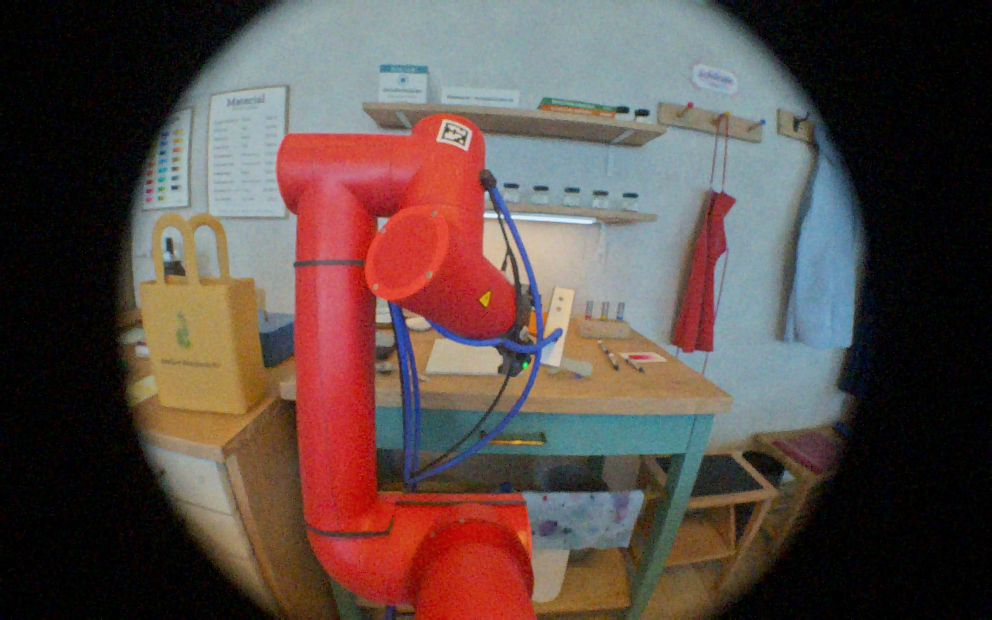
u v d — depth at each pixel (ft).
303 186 0.905
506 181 3.464
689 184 3.523
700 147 3.430
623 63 3.208
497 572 0.742
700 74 3.232
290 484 2.129
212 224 1.721
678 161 3.462
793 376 4.150
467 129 0.985
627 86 3.266
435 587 0.705
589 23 3.103
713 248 3.396
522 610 0.619
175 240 3.453
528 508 2.298
